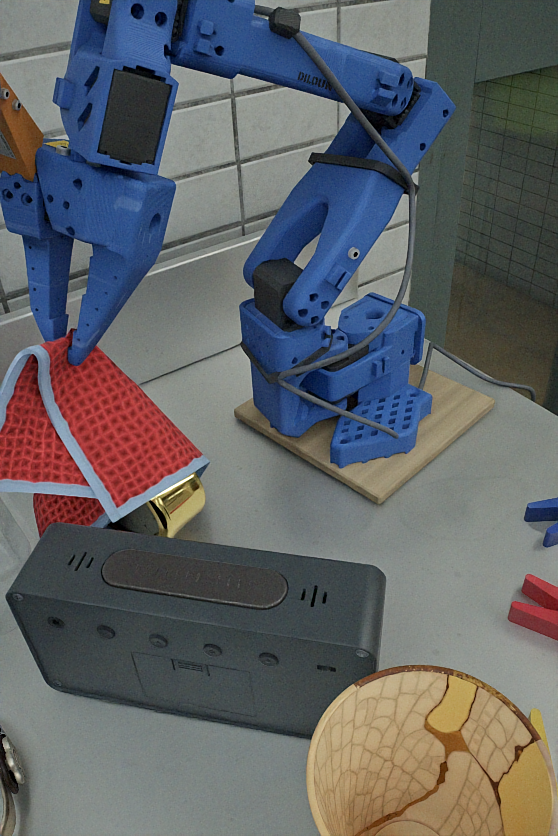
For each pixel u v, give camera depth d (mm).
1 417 319
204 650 286
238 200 553
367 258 670
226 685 303
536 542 402
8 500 450
